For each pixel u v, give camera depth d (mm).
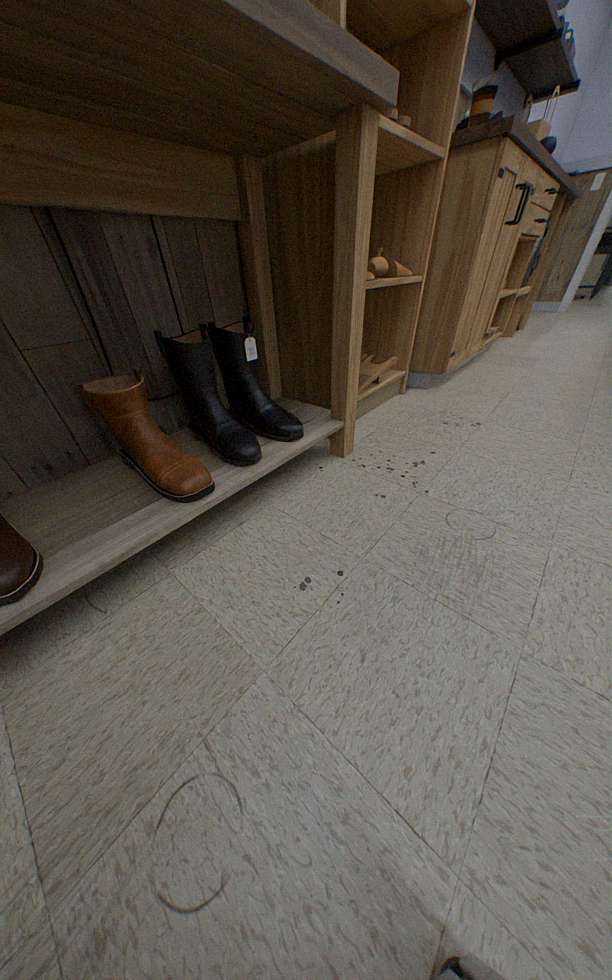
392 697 434
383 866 312
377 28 825
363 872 310
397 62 909
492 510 748
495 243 1222
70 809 358
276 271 896
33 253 569
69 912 299
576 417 1151
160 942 283
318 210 729
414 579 595
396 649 488
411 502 789
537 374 1597
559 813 336
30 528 577
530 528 692
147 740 408
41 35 337
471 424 1147
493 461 929
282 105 508
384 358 1413
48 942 286
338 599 568
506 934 277
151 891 307
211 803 356
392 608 547
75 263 617
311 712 424
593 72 2492
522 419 1161
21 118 470
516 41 1345
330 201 701
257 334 962
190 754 394
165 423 902
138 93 452
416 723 408
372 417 1247
